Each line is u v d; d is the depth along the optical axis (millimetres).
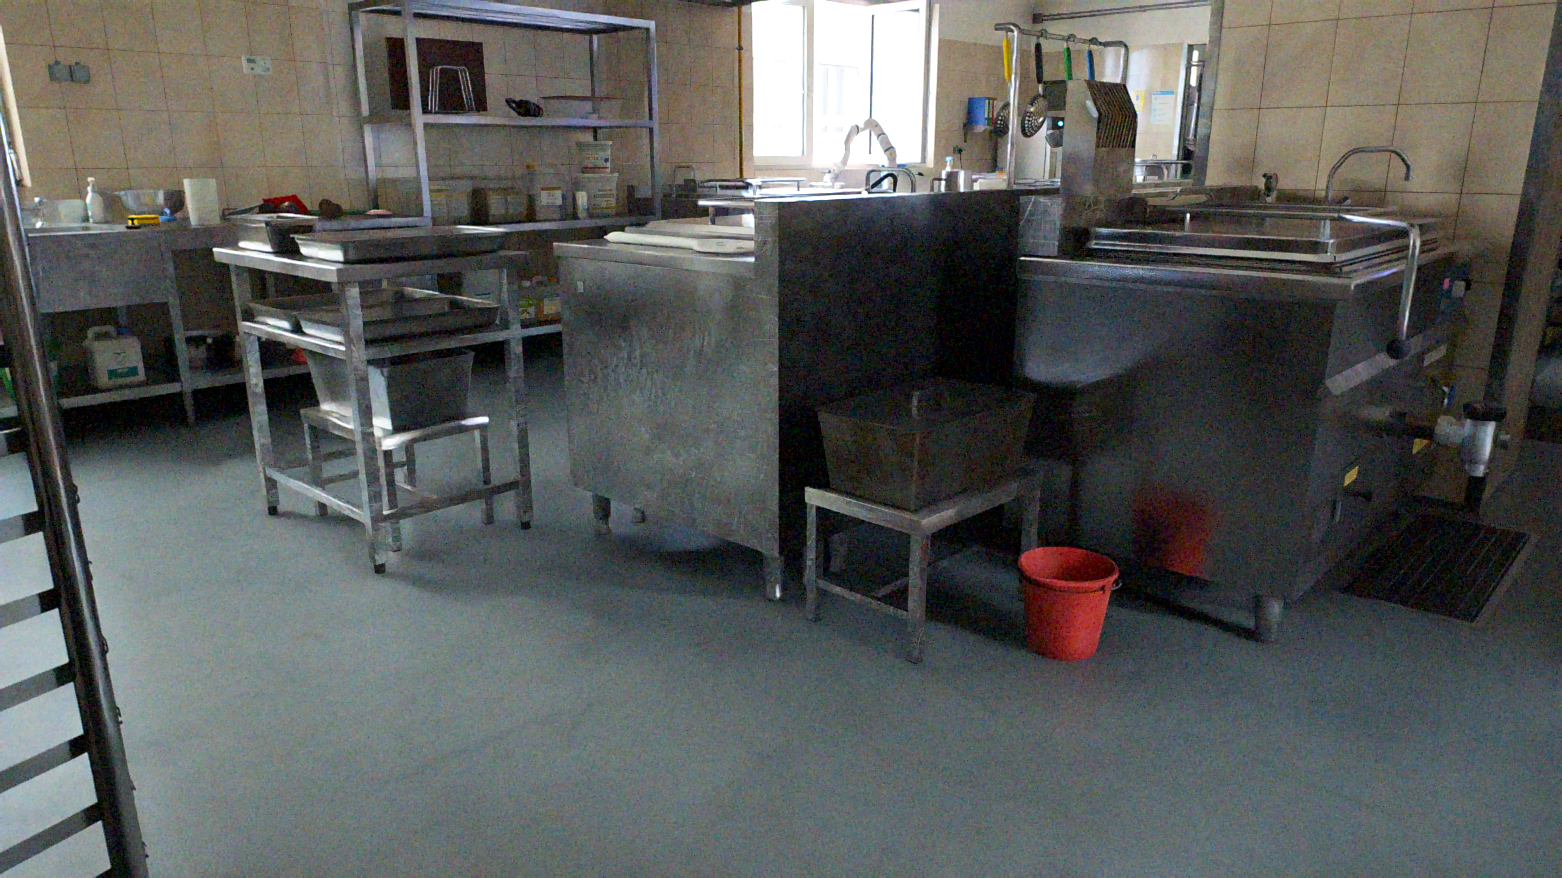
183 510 3506
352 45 5464
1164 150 9842
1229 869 1747
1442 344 3138
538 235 6711
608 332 2989
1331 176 3322
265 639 2576
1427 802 1926
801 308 2580
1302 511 2384
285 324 3098
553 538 3248
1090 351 2662
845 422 2455
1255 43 3586
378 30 5726
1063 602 2403
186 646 2540
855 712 2238
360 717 2220
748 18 7684
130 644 2550
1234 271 2382
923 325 2976
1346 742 2122
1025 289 2752
